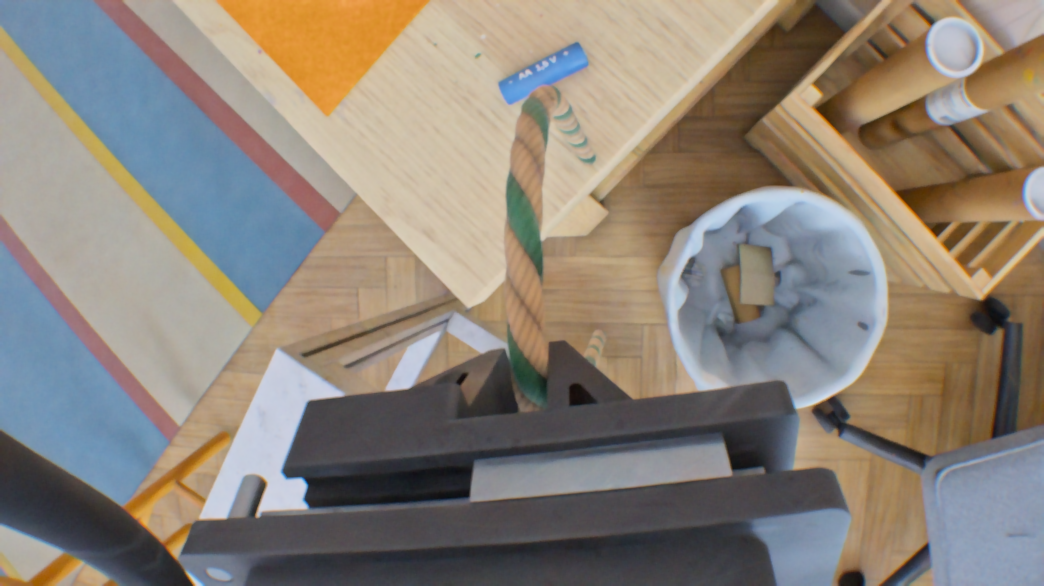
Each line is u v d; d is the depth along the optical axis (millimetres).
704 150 1042
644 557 83
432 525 90
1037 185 537
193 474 1323
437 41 349
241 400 1275
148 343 1301
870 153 964
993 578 621
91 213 1298
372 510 104
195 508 1333
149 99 1238
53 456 1403
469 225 357
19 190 1338
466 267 360
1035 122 672
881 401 1026
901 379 1015
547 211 348
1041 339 956
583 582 82
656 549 83
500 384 146
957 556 634
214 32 377
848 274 812
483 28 343
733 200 738
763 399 94
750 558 79
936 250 684
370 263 1183
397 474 111
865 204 776
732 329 1023
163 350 1295
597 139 338
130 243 1284
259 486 112
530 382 147
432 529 90
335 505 113
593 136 338
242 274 1234
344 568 92
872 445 944
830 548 84
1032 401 969
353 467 105
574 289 1114
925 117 727
